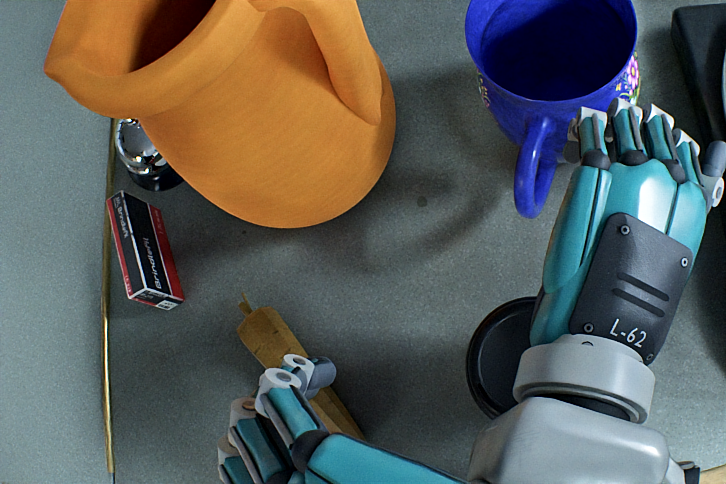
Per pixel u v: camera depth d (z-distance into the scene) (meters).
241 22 0.271
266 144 0.343
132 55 0.358
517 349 0.309
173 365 0.490
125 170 0.556
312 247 0.477
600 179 0.194
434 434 0.414
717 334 0.370
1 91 0.662
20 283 0.569
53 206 0.577
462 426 0.410
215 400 0.471
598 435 0.163
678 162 0.200
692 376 0.369
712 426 0.356
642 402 0.175
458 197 0.451
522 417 0.166
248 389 0.464
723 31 0.375
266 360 0.436
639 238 0.188
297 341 0.445
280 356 0.433
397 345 0.438
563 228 0.197
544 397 0.184
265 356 0.436
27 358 0.544
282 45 0.318
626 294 0.185
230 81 0.304
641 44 0.434
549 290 0.198
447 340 0.428
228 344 0.479
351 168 0.394
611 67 0.413
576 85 0.439
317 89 0.343
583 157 0.200
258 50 0.305
